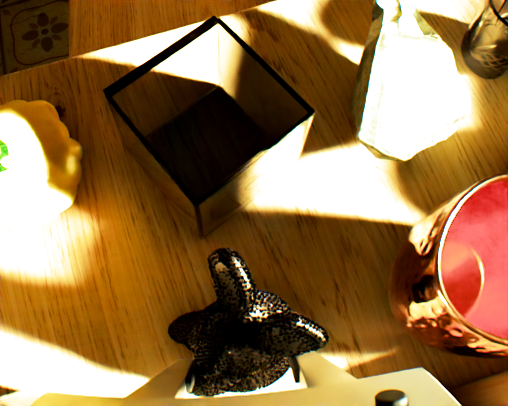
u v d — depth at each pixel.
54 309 0.279
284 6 0.401
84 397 0.091
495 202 0.250
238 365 0.168
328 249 0.290
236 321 0.174
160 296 0.282
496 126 0.322
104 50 0.391
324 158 0.327
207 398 0.089
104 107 0.363
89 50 0.746
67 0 1.388
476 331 0.169
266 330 0.160
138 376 0.249
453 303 0.251
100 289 0.287
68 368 0.253
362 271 0.278
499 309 0.230
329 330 0.257
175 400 0.089
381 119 0.293
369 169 0.319
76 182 0.306
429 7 0.389
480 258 0.264
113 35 0.757
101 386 0.246
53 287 0.288
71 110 0.363
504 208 0.247
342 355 0.245
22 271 0.295
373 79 0.308
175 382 0.159
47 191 0.295
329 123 0.342
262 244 0.298
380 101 0.300
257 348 0.168
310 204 0.310
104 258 0.299
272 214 0.309
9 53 1.303
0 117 0.313
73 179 0.303
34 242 0.307
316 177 0.320
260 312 0.177
